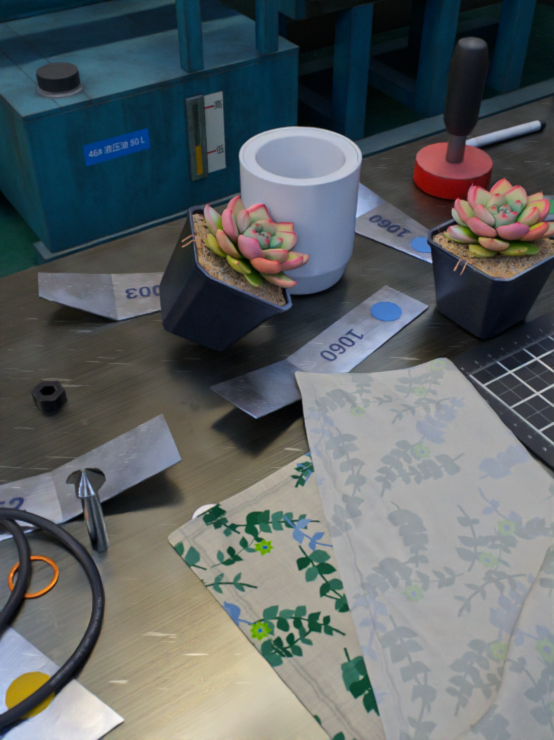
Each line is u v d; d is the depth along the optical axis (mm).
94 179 1944
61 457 525
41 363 591
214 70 1957
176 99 1944
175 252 583
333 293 652
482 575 459
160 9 2238
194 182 2106
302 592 452
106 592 453
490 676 415
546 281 664
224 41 2074
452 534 480
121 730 398
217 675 418
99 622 435
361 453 522
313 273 627
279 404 535
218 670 420
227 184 2168
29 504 495
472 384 571
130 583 458
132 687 414
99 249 696
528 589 453
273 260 551
